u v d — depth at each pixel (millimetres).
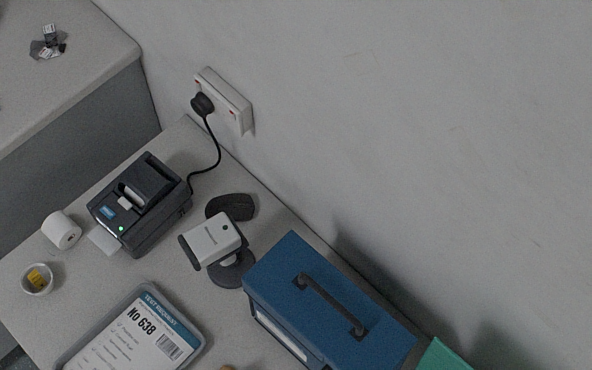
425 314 1273
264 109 1203
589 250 770
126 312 1341
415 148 911
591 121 637
